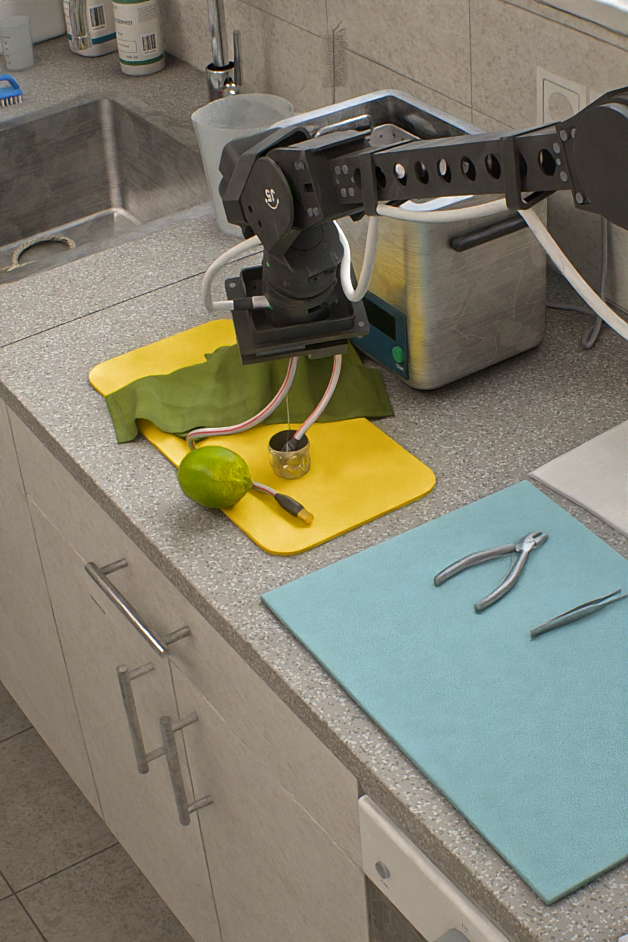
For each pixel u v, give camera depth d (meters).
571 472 1.427
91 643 1.800
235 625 1.289
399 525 1.384
